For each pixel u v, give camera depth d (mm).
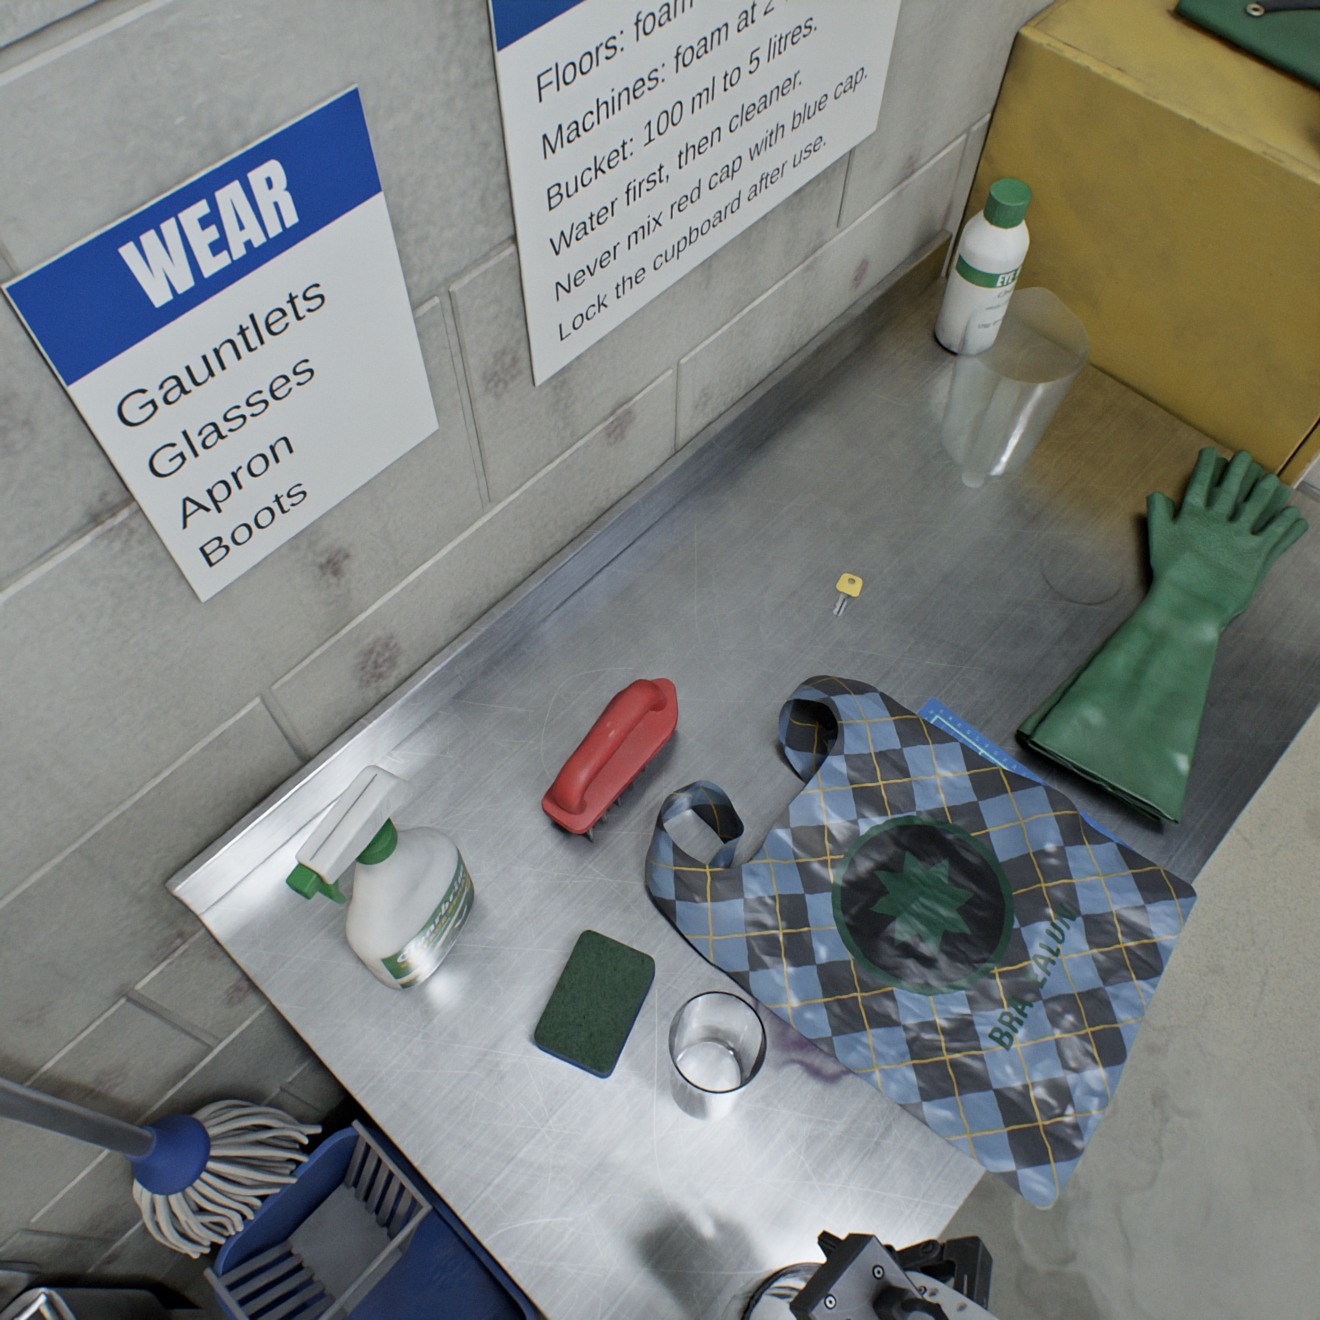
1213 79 1073
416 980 892
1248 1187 1643
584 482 1011
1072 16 1121
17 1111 801
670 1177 842
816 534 1136
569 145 719
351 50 561
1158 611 1065
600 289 841
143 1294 1324
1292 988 1787
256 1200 1208
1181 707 1017
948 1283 1578
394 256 663
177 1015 1057
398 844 773
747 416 1151
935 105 1079
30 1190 1041
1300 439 1177
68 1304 1130
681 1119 862
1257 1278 1586
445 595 949
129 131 502
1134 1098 1703
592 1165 845
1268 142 1028
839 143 978
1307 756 1988
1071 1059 877
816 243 1068
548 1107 865
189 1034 1095
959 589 1105
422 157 638
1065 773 1009
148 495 633
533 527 991
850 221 1103
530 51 646
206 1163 1074
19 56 453
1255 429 1207
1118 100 1082
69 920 829
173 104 509
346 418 718
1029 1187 843
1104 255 1201
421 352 738
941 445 1195
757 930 913
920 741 1003
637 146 771
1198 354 1197
